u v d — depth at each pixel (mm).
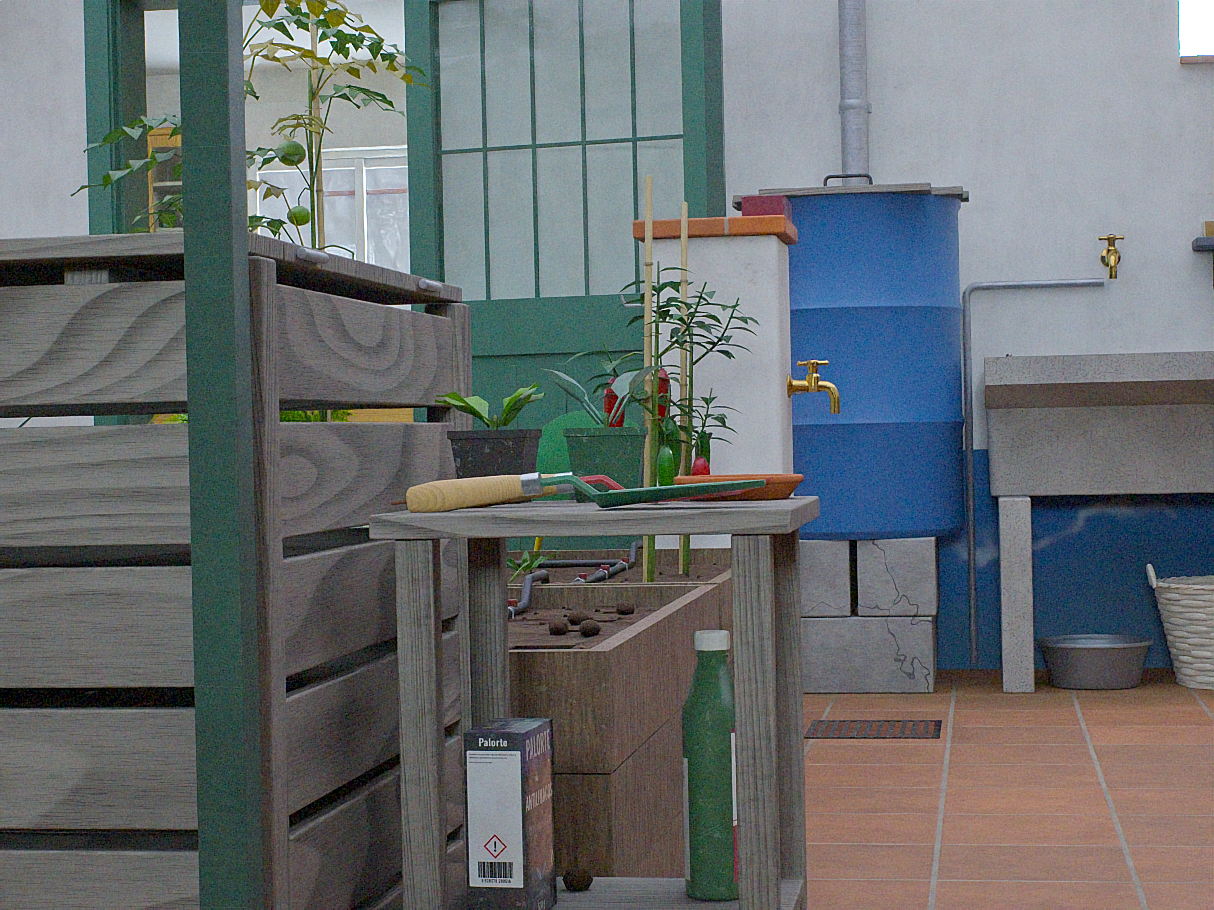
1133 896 3328
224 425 1768
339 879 2097
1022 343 6448
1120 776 4457
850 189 5874
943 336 5999
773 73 6552
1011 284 6426
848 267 5903
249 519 1792
